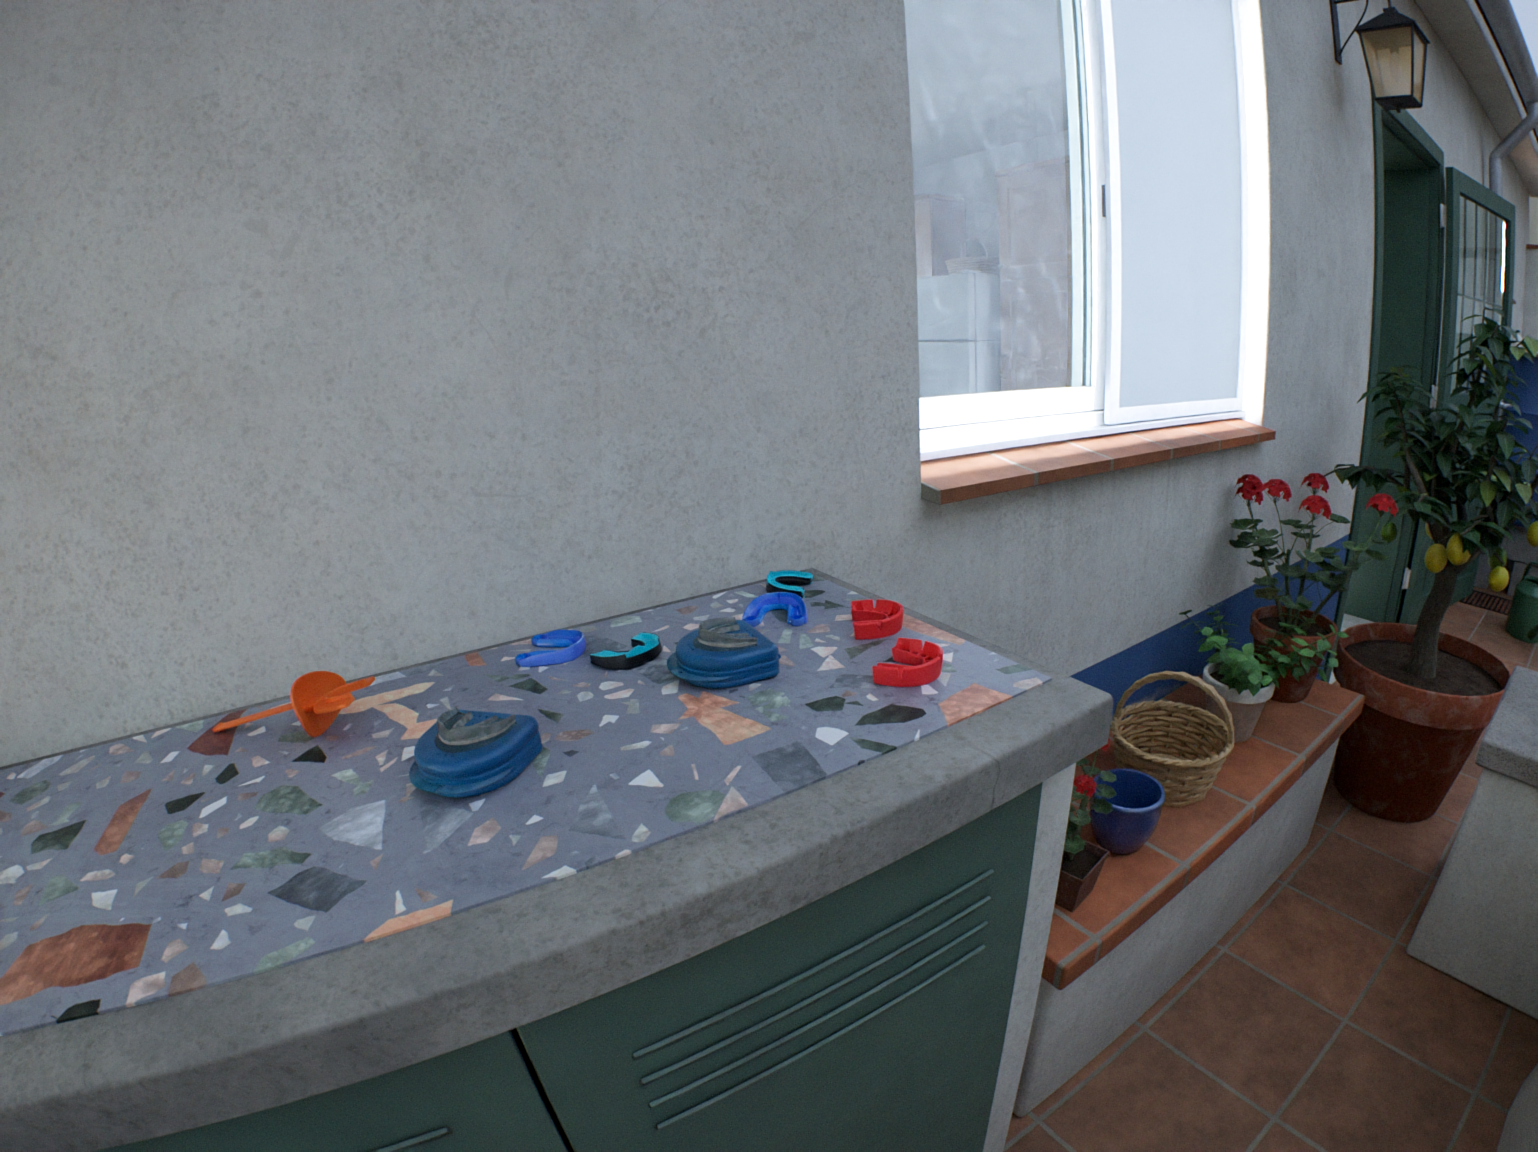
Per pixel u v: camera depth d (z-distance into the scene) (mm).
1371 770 1629
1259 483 1435
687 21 652
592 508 745
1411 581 2697
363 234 553
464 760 446
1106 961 1004
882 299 877
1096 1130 997
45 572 457
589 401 714
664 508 790
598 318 696
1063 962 869
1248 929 1376
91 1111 204
